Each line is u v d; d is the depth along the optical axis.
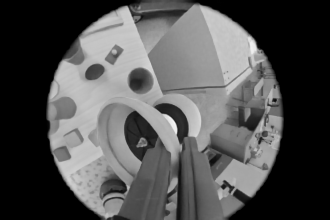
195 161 0.054
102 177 0.416
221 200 0.901
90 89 0.300
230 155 1.564
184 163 0.054
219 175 1.211
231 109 2.102
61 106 0.207
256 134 1.313
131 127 0.130
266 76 2.939
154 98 0.424
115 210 0.305
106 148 0.124
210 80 0.481
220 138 1.623
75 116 0.290
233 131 1.580
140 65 0.367
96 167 0.395
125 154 0.141
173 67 0.669
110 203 0.329
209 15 0.305
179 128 0.155
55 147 0.263
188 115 0.159
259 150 1.418
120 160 0.134
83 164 0.326
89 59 0.275
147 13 0.666
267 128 3.757
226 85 0.443
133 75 0.315
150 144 0.119
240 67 0.480
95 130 0.304
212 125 1.820
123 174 0.120
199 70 0.502
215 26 0.331
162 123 0.069
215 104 1.747
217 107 1.795
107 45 0.292
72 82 0.264
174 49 0.552
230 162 1.307
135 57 0.351
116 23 0.269
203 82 0.530
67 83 0.256
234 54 0.430
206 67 0.454
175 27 0.436
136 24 0.871
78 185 0.358
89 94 0.302
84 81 0.284
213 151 1.705
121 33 0.302
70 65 0.247
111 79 0.328
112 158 0.126
